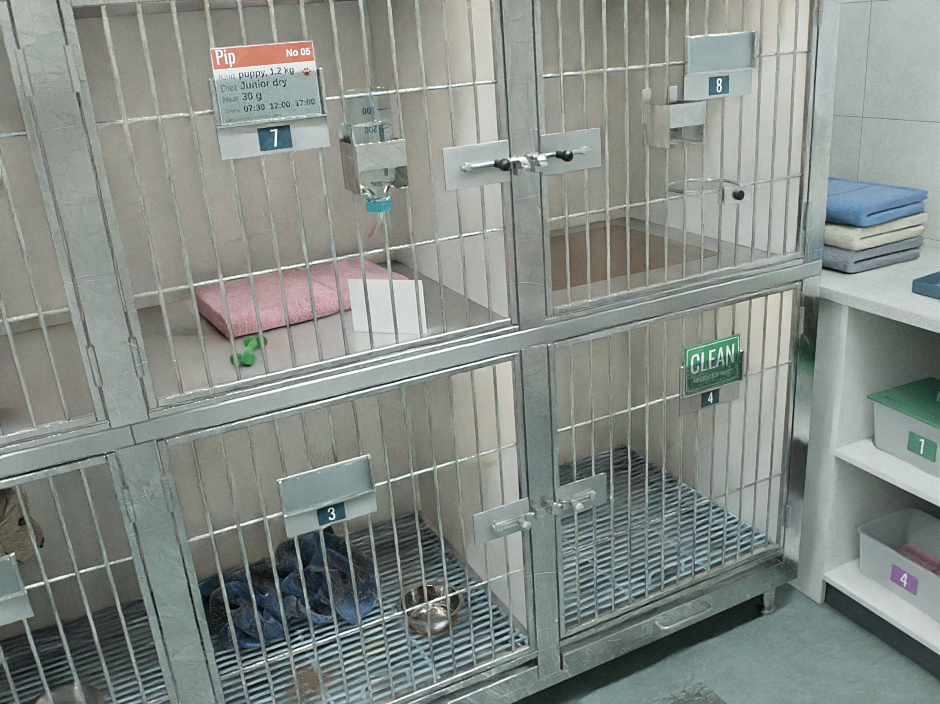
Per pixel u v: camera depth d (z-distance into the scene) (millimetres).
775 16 1773
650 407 2514
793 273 1826
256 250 1974
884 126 2243
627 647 1938
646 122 1529
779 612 2213
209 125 1848
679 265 1893
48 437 1240
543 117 1448
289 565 2021
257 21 1829
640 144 2282
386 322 1597
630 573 1876
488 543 1979
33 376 1524
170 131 1816
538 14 1389
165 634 1413
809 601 2244
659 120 1495
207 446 2059
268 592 1930
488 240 1627
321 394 1414
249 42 1834
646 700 1960
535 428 1635
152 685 1902
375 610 1964
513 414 1698
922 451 1893
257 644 1865
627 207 1586
